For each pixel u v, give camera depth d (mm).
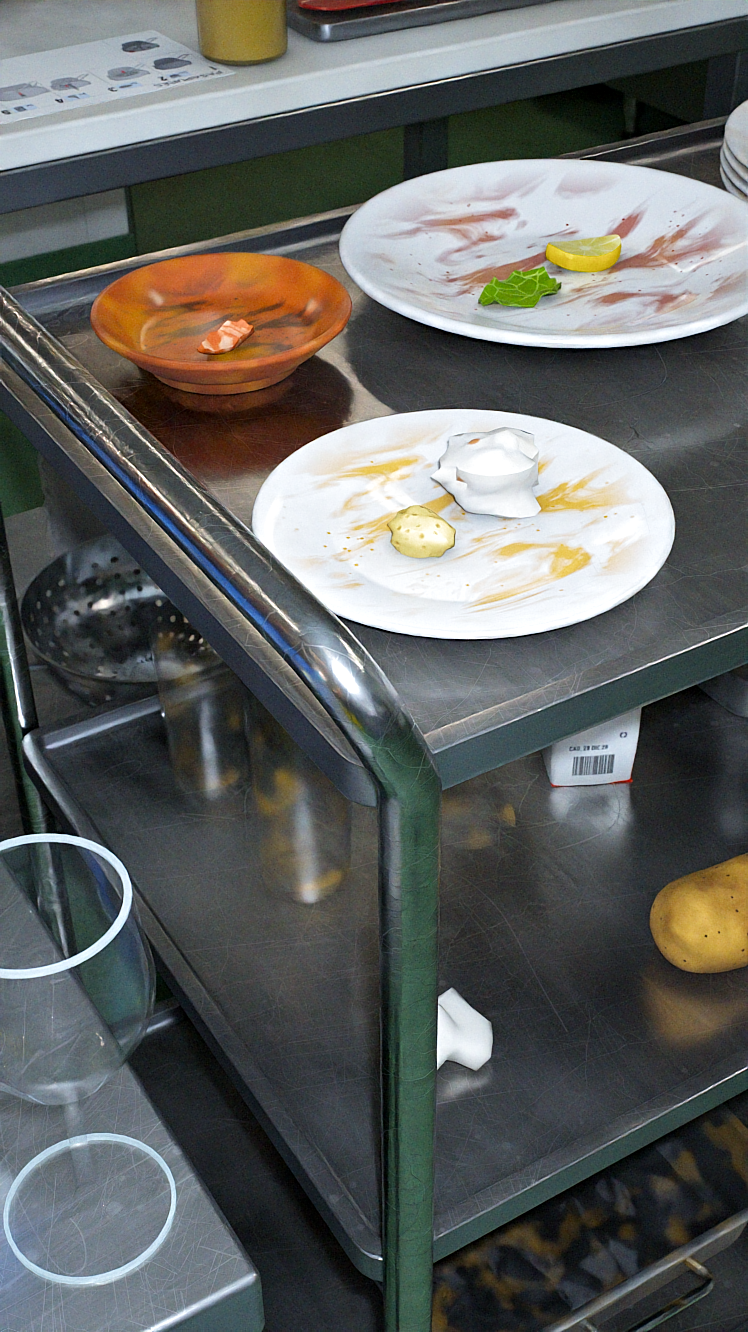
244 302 974
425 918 659
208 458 859
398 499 811
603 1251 1231
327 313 939
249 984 1008
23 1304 631
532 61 1326
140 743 1191
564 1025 980
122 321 939
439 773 626
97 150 1171
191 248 1039
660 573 772
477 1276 1215
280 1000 998
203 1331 638
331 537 784
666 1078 949
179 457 860
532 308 972
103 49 1276
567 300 980
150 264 974
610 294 986
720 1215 1252
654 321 938
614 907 1057
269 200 3388
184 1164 680
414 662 719
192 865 1091
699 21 1392
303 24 1291
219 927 1046
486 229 1055
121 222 2984
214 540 637
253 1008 993
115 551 1741
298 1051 967
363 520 796
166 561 758
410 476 829
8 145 1134
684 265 1010
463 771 665
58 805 1119
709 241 1017
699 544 791
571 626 739
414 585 752
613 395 910
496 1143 914
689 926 978
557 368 936
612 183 1076
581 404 902
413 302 931
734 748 1181
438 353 952
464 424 856
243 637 711
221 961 1023
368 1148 913
